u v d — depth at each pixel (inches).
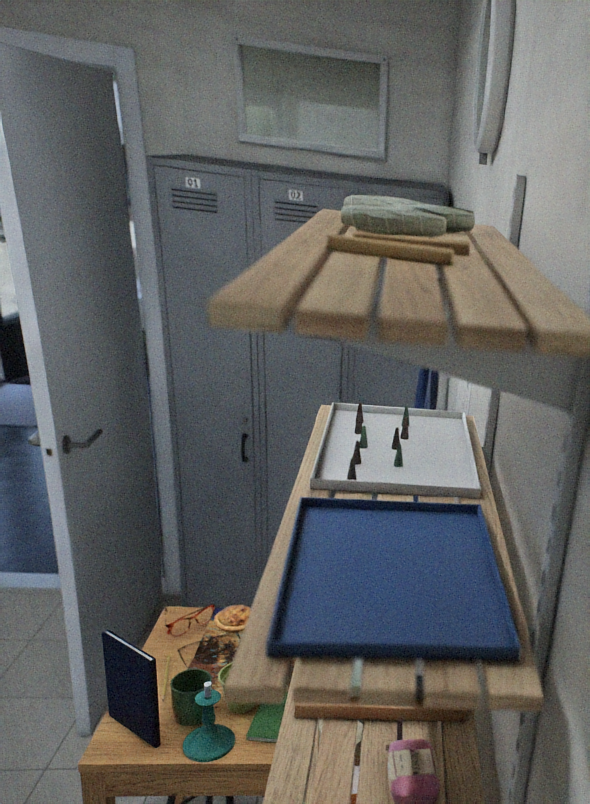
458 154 90.77
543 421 30.86
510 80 48.07
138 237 110.74
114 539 107.40
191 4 100.48
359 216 34.39
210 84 103.95
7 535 149.35
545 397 23.70
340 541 31.46
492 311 20.52
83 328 93.37
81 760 61.59
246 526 111.32
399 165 108.75
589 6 27.98
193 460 106.66
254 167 97.17
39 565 140.59
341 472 38.05
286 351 100.90
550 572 25.90
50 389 84.57
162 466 125.21
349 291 21.23
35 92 80.57
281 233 94.89
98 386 98.79
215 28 101.54
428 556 30.94
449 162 108.18
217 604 116.55
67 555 92.33
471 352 22.99
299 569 29.14
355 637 25.46
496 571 29.51
